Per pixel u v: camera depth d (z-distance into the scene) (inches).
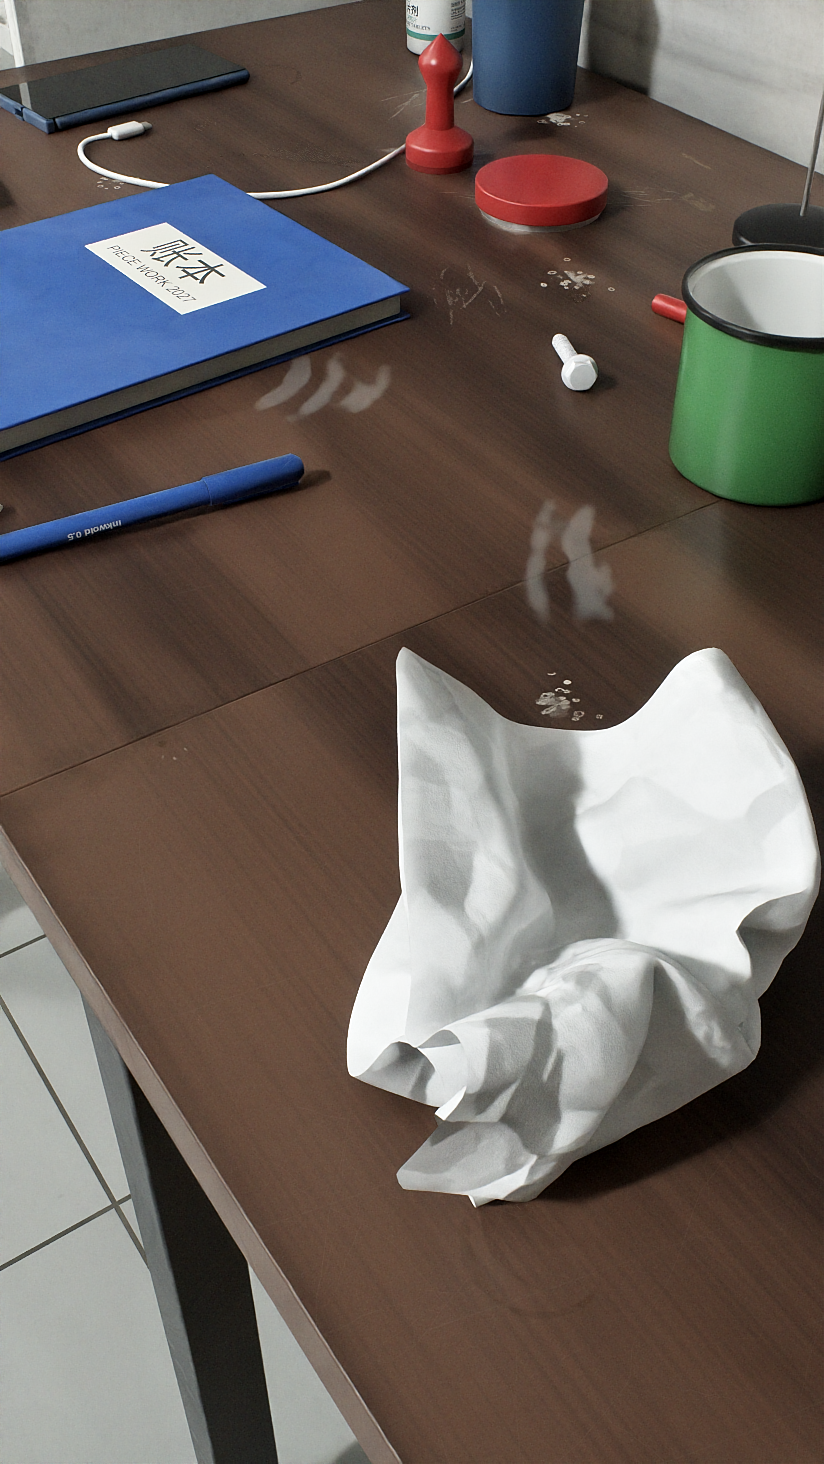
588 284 30.35
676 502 24.25
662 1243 14.38
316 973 16.87
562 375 26.80
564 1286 14.05
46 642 21.42
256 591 22.37
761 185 34.30
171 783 19.21
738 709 16.05
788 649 21.35
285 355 27.85
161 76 38.78
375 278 29.11
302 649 21.32
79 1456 41.15
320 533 23.54
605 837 16.24
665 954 15.57
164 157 35.49
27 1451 41.25
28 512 23.96
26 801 18.95
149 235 30.59
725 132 36.84
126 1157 26.02
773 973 15.99
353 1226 14.51
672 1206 14.68
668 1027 14.19
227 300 28.36
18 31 40.62
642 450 25.47
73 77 38.69
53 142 36.19
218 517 23.87
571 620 21.85
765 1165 15.03
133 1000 16.57
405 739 15.10
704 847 15.85
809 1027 16.32
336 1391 13.97
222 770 19.40
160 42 42.00
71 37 41.53
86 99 37.45
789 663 21.11
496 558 23.04
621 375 27.47
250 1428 33.02
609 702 20.45
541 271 30.81
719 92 37.67
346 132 36.77
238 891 17.80
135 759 19.55
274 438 25.73
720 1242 14.39
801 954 17.10
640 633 21.62
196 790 19.11
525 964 15.16
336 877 17.98
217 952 17.09
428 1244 14.37
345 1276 14.12
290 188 34.09
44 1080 50.43
